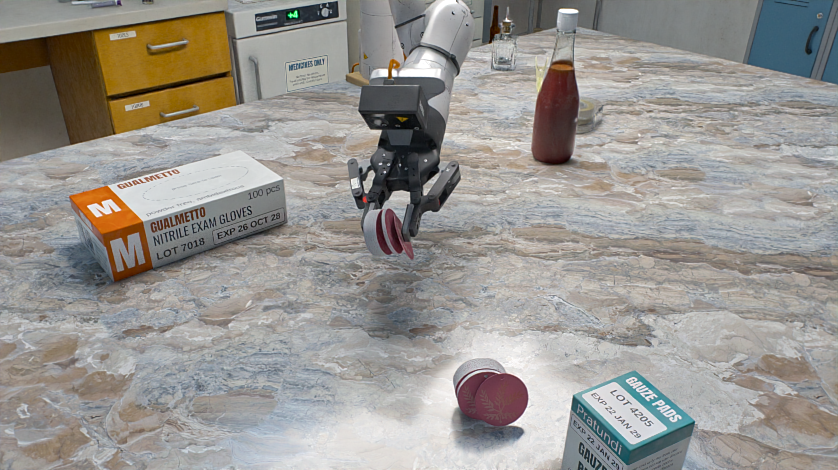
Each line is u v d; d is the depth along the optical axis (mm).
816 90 1484
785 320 779
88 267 862
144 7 2193
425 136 794
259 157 1158
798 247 917
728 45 3438
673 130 1278
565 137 1116
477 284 835
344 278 844
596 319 777
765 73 1588
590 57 1696
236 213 904
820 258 894
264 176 935
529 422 640
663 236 939
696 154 1183
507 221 973
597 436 501
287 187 1061
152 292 816
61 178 1081
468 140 1230
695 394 674
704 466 597
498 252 900
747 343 743
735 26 3383
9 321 766
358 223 964
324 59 2704
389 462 598
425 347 732
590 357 720
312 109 1362
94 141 1211
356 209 1000
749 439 625
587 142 1226
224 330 754
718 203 1025
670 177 1102
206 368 701
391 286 830
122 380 685
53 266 863
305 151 1182
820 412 655
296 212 991
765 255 899
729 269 869
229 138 1229
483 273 857
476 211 998
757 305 803
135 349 726
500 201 1026
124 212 844
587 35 1882
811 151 1197
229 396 666
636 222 973
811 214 997
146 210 848
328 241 921
